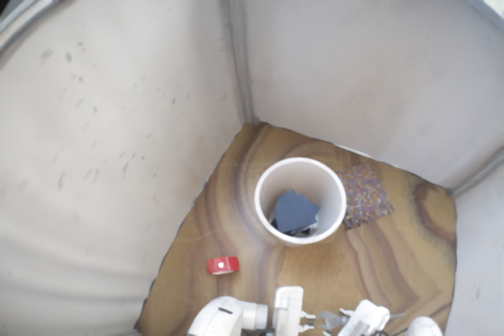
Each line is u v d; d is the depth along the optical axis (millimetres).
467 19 237
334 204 609
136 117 385
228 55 659
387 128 765
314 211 672
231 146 969
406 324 542
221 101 761
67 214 239
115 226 402
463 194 762
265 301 619
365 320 371
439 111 564
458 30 288
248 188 851
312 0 439
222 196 828
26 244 119
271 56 686
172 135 556
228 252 707
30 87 88
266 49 668
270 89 842
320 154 954
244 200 821
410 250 707
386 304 598
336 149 975
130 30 248
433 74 464
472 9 198
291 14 506
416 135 717
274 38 609
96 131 282
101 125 290
